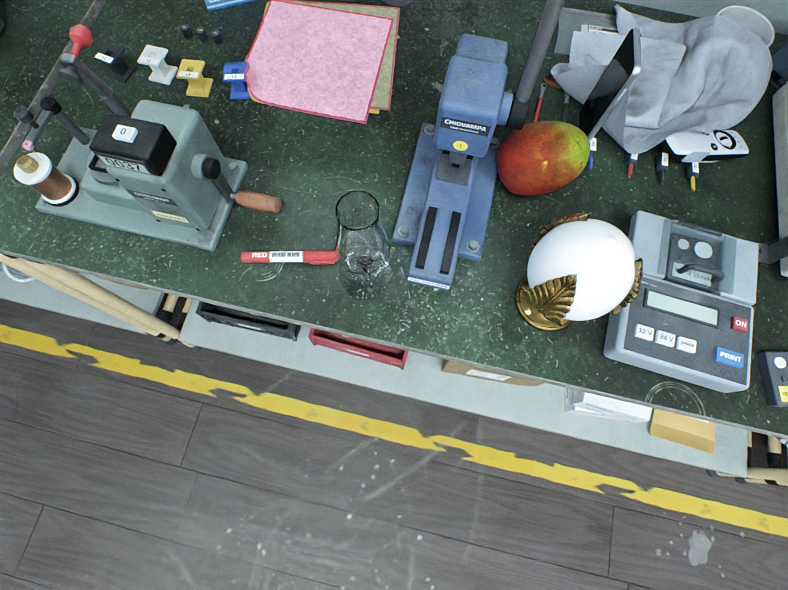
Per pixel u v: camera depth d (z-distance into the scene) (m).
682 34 0.762
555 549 1.235
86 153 0.692
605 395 0.610
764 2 0.805
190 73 0.709
